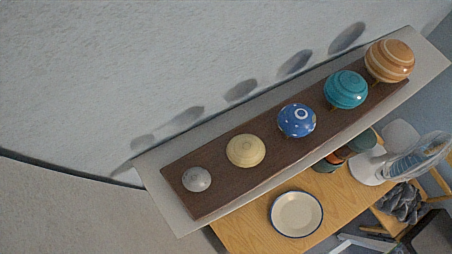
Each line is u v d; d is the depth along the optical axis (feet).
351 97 1.071
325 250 5.008
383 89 1.360
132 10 0.501
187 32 0.671
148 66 0.715
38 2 0.348
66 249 0.587
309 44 1.153
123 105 0.821
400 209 3.764
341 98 1.095
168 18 0.584
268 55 1.049
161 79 0.811
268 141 1.235
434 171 3.617
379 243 3.400
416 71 1.495
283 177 1.213
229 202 1.112
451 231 3.427
